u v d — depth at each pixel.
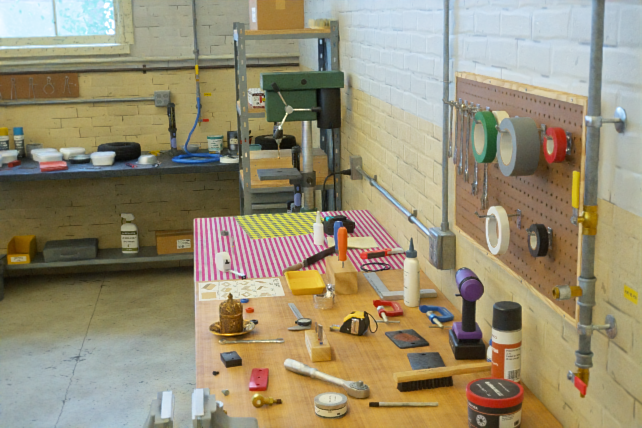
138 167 5.557
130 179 6.272
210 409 1.688
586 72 1.676
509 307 1.974
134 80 6.137
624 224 1.556
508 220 2.070
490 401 1.799
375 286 2.821
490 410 1.806
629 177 1.529
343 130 4.506
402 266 3.053
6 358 4.782
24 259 5.940
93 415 4.073
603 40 1.508
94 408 4.145
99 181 6.245
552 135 1.692
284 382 2.119
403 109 3.174
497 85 2.088
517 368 1.996
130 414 4.074
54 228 6.269
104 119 6.163
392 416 1.928
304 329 2.462
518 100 1.966
